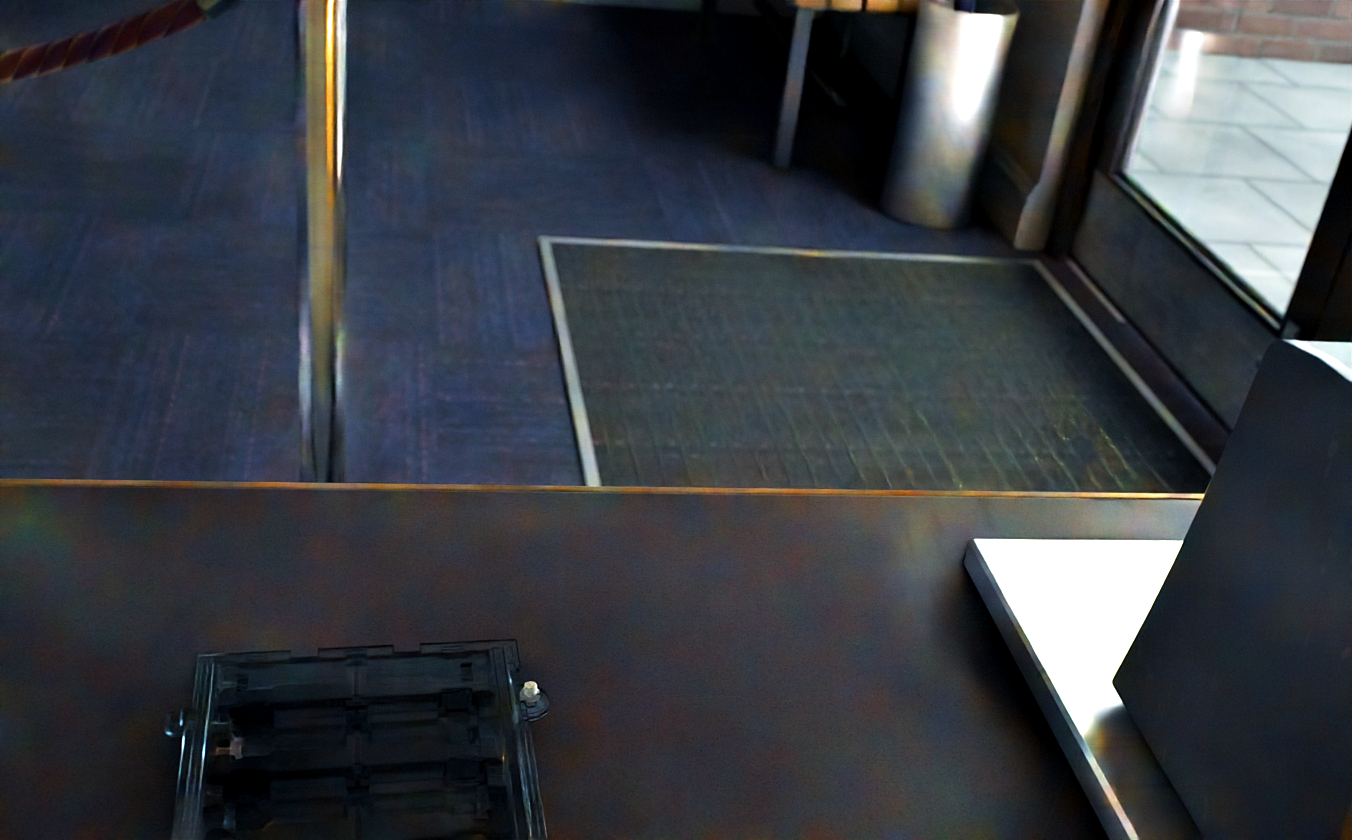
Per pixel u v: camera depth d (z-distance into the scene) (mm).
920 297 3033
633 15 4605
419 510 578
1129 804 463
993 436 2569
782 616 548
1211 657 447
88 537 537
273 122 3441
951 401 2660
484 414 2429
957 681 528
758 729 493
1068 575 569
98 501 557
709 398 2560
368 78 3789
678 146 3640
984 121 3275
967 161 3307
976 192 3408
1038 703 518
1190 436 2668
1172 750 468
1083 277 3238
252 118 3446
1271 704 416
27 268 2670
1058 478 2472
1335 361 397
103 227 2853
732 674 516
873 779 480
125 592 514
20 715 457
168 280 2697
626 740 481
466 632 518
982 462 2487
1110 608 553
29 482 564
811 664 526
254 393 2397
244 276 2749
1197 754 453
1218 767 442
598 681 504
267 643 500
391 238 2972
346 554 548
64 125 3268
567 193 3291
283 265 2808
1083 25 3089
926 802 474
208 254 2809
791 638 538
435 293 2786
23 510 546
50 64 1385
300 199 1489
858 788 475
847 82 4276
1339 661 387
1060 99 3168
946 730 505
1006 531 617
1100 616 548
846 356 2761
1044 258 3310
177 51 3785
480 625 522
